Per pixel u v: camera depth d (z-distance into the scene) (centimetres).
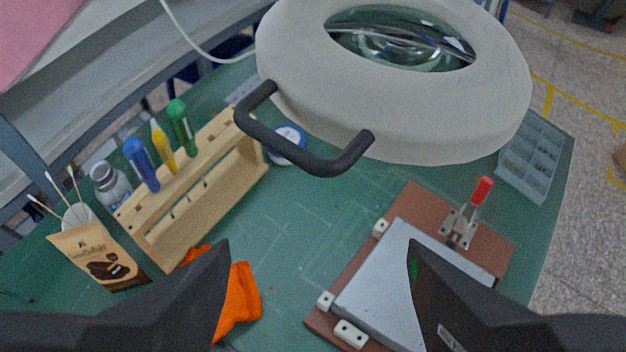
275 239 51.4
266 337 43.2
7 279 46.0
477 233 49.4
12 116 51.3
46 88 54.6
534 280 45.5
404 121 19.1
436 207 52.2
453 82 20.0
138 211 42.5
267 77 23.0
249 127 19.6
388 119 19.3
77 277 46.9
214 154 46.2
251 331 43.6
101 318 6.7
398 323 38.7
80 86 61.5
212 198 54.3
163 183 43.6
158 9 67.7
